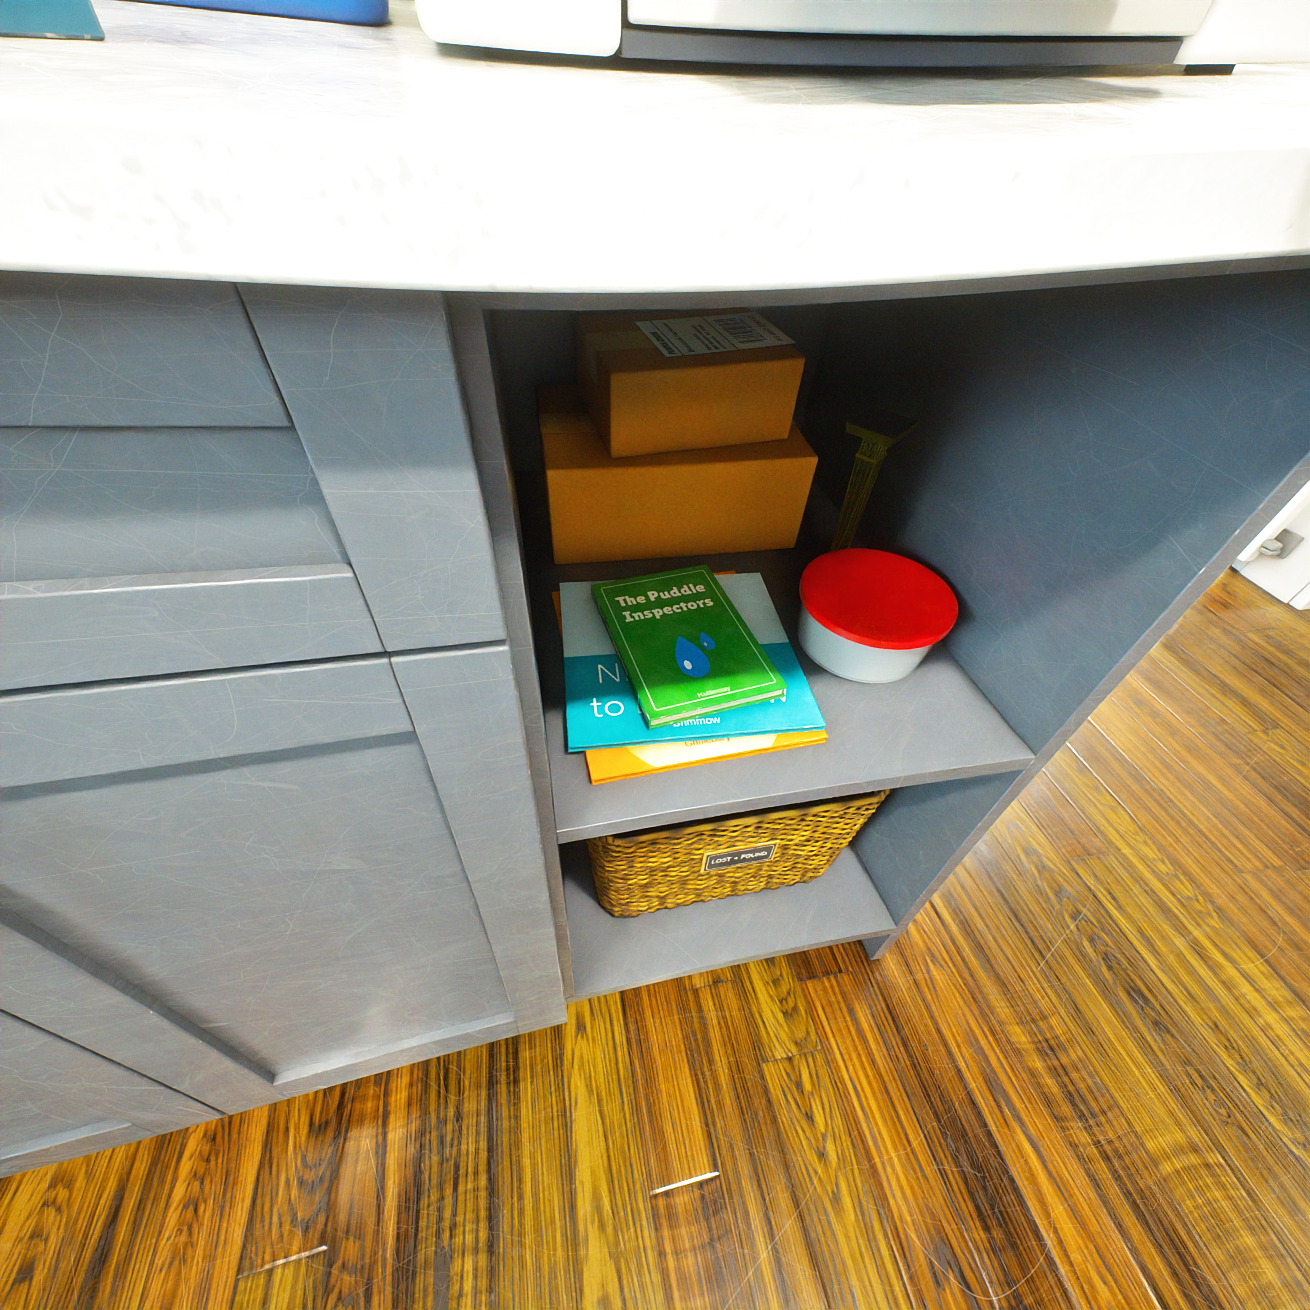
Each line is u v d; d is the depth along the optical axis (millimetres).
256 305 190
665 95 236
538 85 232
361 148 150
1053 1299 700
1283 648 1439
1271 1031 894
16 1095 549
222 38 248
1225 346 393
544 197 162
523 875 473
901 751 553
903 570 634
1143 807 1128
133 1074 554
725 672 568
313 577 256
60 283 180
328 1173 734
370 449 224
